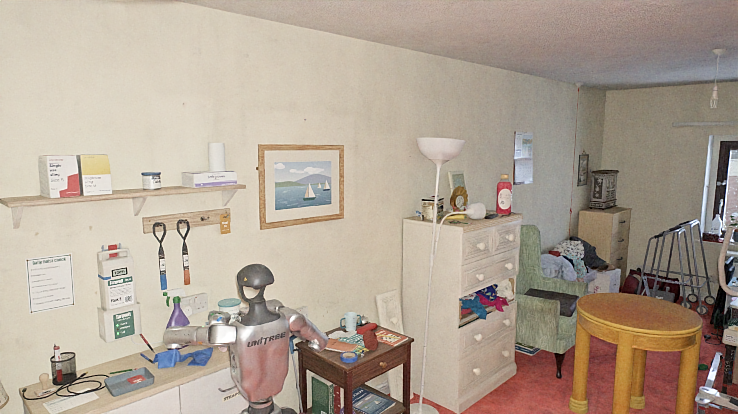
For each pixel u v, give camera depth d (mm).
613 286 5045
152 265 2102
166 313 2168
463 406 3123
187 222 2152
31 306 1793
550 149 4846
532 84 4435
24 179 1740
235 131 2323
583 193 5594
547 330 3536
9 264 1734
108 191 1814
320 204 2743
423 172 3404
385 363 2569
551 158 4883
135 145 2001
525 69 4055
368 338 2573
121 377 1818
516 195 4428
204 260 2275
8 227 1721
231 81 2282
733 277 4967
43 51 1743
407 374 2762
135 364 1960
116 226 1980
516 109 4268
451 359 3093
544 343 3568
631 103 5611
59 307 1859
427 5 2133
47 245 1812
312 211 2706
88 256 1916
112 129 1933
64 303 1870
